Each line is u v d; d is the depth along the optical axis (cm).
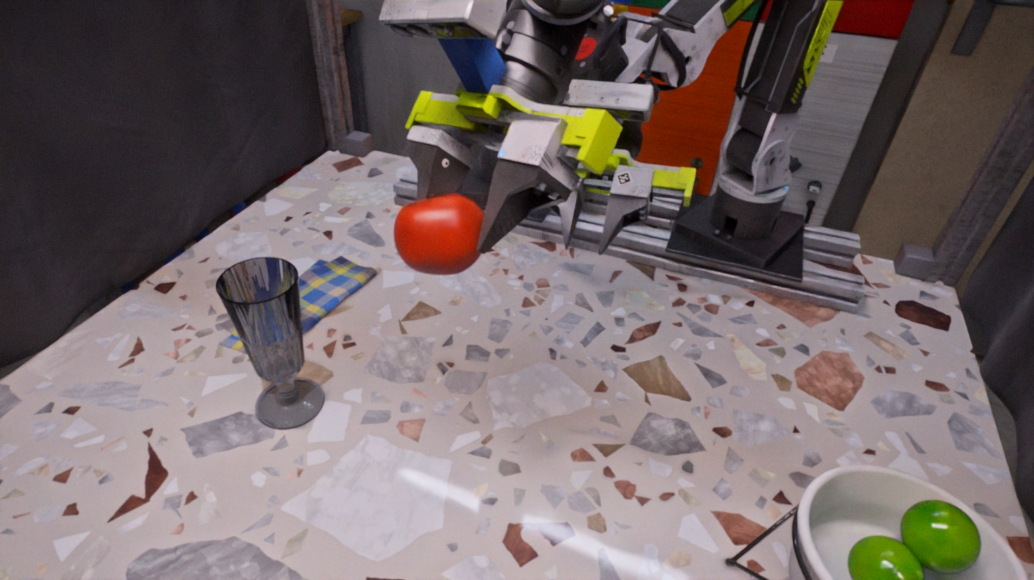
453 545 58.2
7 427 67.5
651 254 93.9
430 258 40.9
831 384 75.9
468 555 57.5
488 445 67.4
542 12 39.2
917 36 172.8
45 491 61.5
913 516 50.8
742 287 90.8
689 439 68.7
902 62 177.5
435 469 64.8
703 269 91.4
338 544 58.0
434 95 48.4
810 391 74.9
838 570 54.6
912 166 174.5
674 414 71.5
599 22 43.3
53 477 62.8
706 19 63.9
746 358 79.1
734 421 70.9
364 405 71.3
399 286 88.8
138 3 78.8
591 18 43.2
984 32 151.6
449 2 35.2
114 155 80.7
